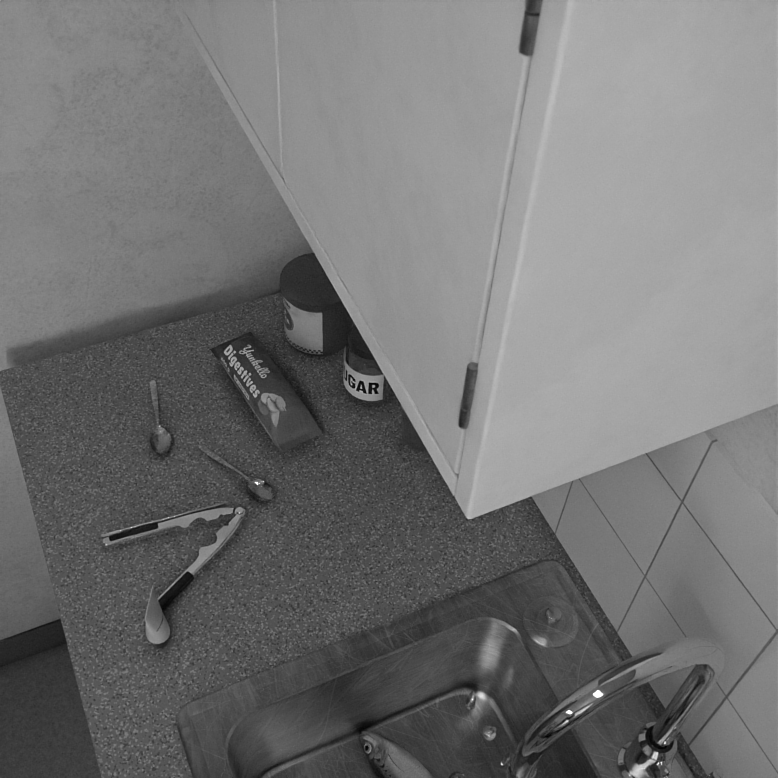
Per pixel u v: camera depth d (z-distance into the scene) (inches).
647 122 18.27
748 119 19.49
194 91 50.18
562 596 48.19
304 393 55.67
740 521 35.20
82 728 78.75
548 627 46.75
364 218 27.70
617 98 17.47
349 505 51.05
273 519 50.30
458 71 19.68
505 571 49.03
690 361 25.89
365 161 26.24
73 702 80.05
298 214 34.09
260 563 48.65
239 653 45.62
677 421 28.23
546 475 27.18
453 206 21.83
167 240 56.50
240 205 56.91
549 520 50.65
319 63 27.36
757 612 35.88
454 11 19.09
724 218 21.68
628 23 16.28
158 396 55.03
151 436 52.82
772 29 17.87
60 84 46.84
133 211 54.01
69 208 52.11
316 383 56.18
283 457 52.79
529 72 17.20
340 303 54.50
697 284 23.22
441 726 50.68
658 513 40.32
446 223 22.47
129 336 57.77
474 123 19.70
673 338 24.62
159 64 48.27
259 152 36.61
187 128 51.61
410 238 24.84
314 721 47.29
